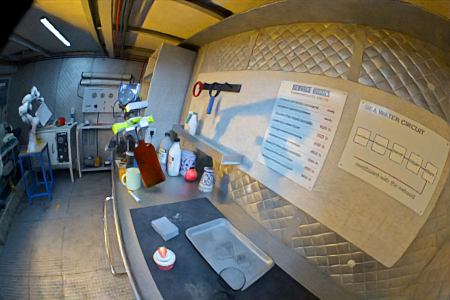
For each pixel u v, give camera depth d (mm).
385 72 329
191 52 1115
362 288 426
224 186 981
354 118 440
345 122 465
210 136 1025
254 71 721
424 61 196
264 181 741
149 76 1126
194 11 660
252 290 433
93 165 1888
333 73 472
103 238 1118
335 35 416
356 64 397
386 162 377
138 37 1048
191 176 960
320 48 480
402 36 218
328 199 535
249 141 788
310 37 495
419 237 292
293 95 591
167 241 517
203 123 1080
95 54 1211
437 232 238
